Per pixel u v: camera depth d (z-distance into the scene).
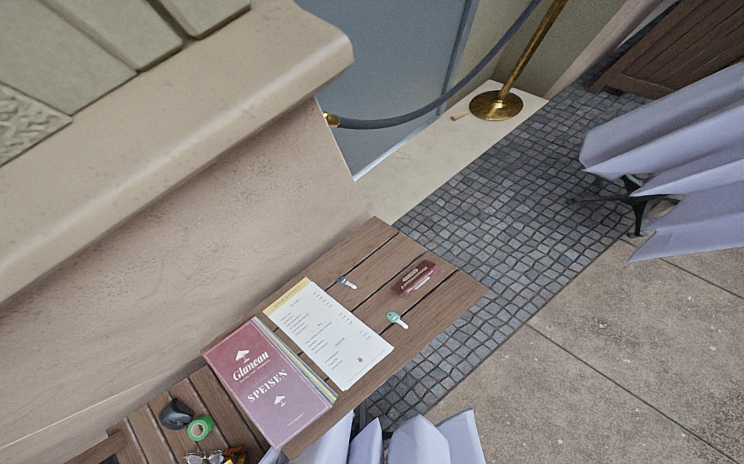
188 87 0.152
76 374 0.352
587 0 0.866
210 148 0.158
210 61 0.155
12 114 0.128
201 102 0.149
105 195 0.141
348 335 0.462
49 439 0.494
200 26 0.150
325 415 0.425
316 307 0.488
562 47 1.031
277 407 0.419
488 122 1.268
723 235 0.611
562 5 0.782
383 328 0.461
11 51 0.117
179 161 0.151
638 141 0.737
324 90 0.675
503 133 1.233
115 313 0.295
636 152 0.633
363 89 0.776
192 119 0.147
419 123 1.276
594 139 0.827
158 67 0.154
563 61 1.073
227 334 0.498
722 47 0.871
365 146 1.094
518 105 1.251
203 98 0.150
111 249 0.214
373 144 1.129
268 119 0.169
